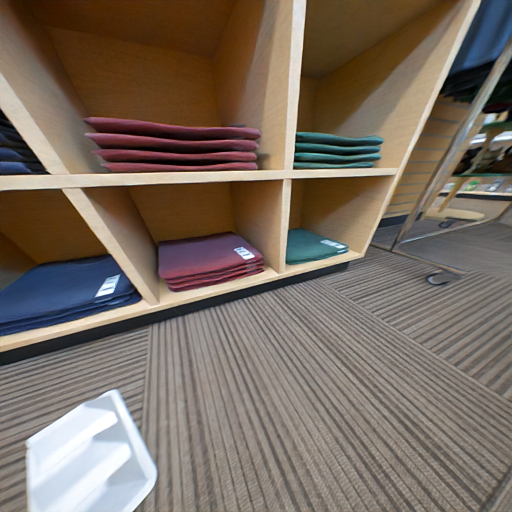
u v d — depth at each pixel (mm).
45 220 523
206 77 477
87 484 235
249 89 362
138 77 432
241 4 302
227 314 529
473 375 355
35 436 251
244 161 362
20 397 340
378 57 430
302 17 233
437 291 603
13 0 261
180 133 281
